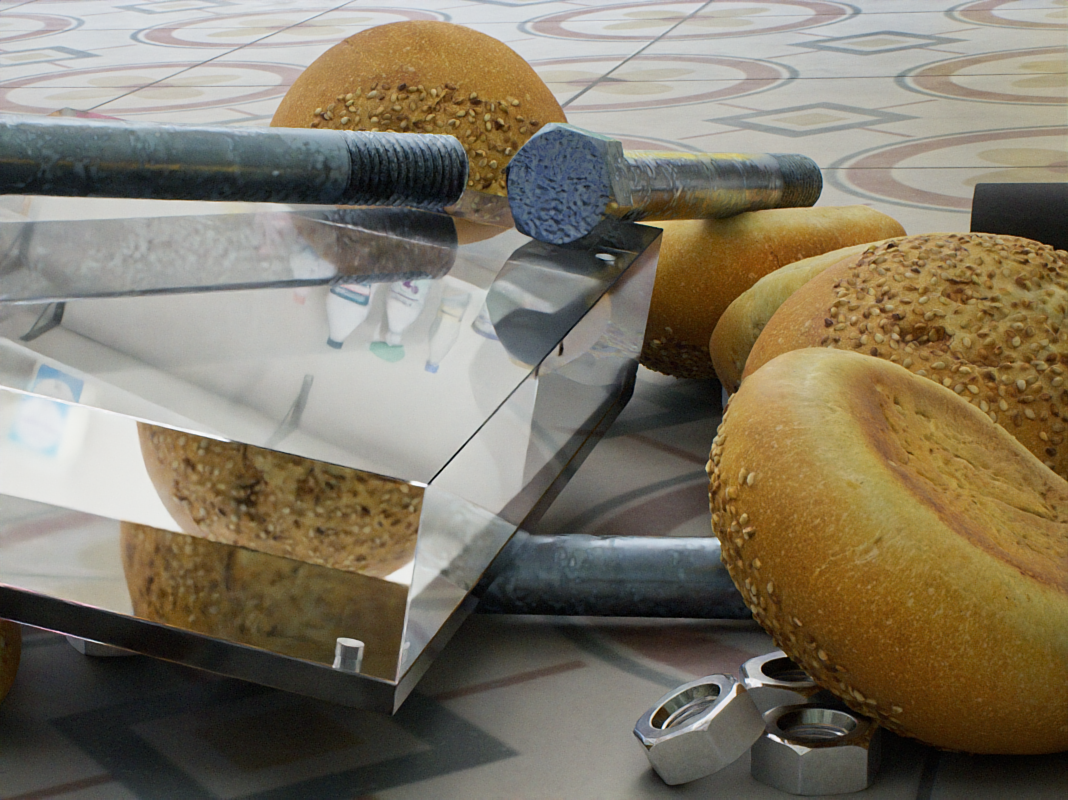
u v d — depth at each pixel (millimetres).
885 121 933
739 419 387
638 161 507
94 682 439
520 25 1261
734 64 1092
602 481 534
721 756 377
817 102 984
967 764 386
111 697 432
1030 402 443
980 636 362
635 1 1326
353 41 568
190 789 393
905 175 833
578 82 1071
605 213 484
